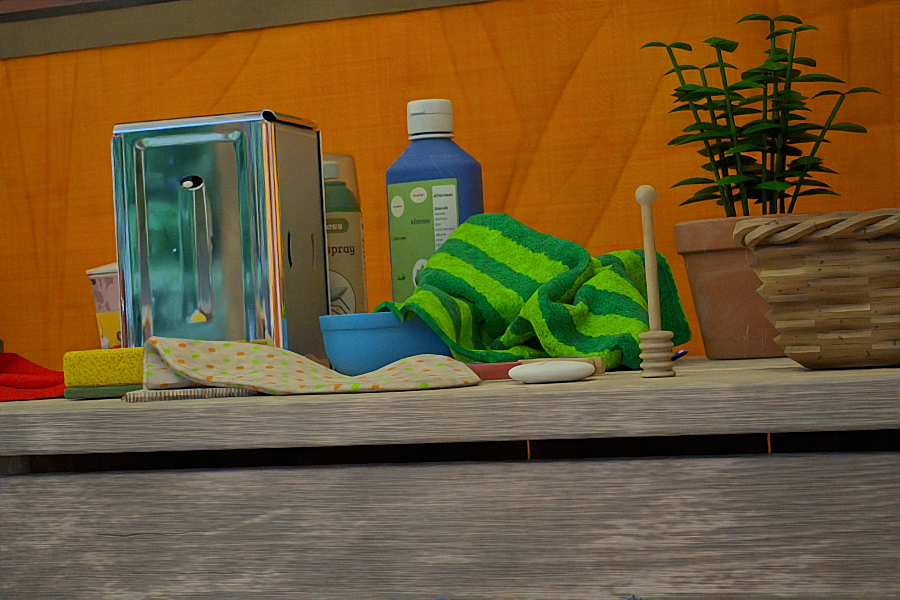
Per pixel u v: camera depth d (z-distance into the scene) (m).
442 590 1.057
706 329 1.310
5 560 1.161
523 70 1.639
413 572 1.064
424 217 1.391
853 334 1.033
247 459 1.469
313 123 1.388
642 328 1.211
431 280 1.285
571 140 1.625
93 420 1.122
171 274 1.333
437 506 1.058
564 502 1.031
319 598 1.085
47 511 1.150
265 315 1.312
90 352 1.238
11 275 1.828
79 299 1.804
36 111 1.818
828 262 1.026
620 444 1.497
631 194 1.606
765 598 0.992
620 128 1.609
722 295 1.289
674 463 1.009
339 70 1.702
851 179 1.540
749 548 0.994
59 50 1.805
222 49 1.745
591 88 1.617
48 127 1.814
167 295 1.334
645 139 1.601
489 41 1.650
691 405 0.991
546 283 1.227
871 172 1.534
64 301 1.809
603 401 1.008
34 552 1.154
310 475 1.086
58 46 1.805
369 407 1.057
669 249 1.595
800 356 1.049
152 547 1.124
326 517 1.083
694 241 1.294
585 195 1.621
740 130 1.349
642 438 1.491
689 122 1.587
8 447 1.144
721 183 1.270
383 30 1.686
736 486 0.996
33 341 1.819
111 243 1.792
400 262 1.404
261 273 1.312
